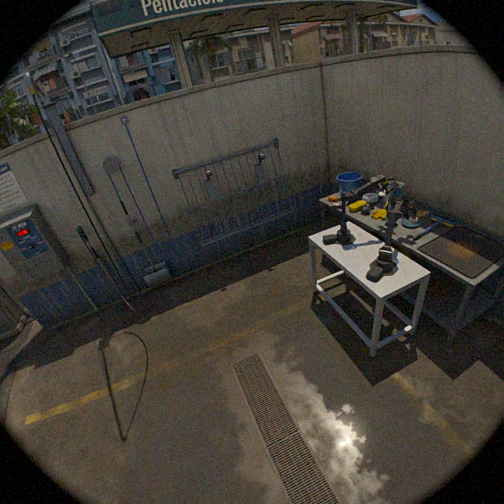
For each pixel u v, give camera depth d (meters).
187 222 3.442
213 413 2.078
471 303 2.101
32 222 2.524
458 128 1.923
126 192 2.991
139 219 3.191
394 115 2.463
